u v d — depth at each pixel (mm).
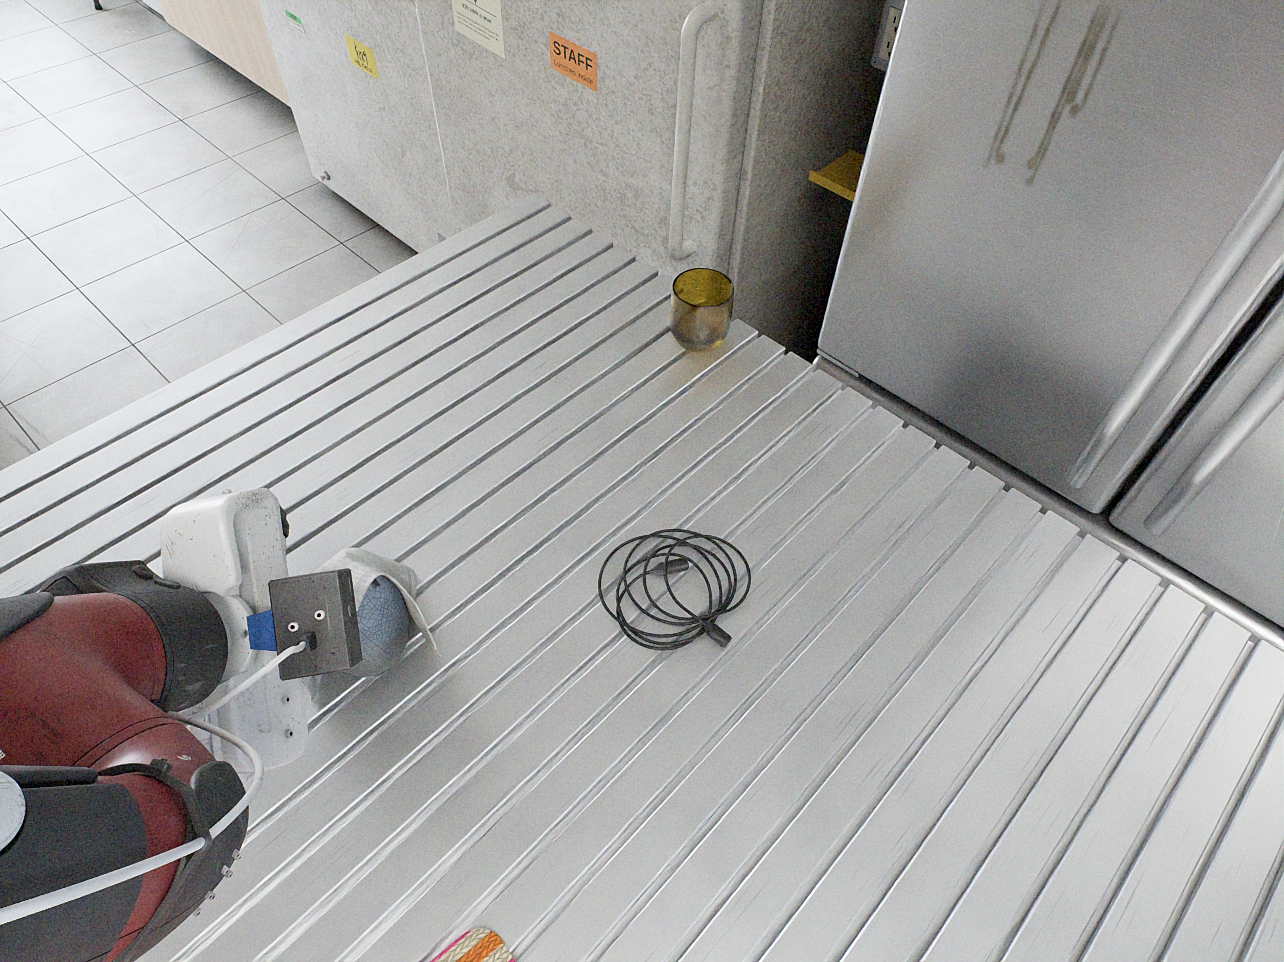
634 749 779
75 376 2250
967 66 883
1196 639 856
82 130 2990
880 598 873
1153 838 732
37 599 448
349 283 2519
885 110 975
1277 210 716
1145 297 887
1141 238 857
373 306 1135
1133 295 895
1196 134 775
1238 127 750
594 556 895
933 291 1067
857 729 797
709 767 759
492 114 1599
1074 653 840
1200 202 803
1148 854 724
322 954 661
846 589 879
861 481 969
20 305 2416
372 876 696
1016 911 694
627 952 666
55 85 3173
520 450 984
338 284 2515
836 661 827
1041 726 792
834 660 828
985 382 1089
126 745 385
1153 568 1073
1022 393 1059
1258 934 689
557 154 1527
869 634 847
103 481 940
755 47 1166
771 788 749
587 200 1541
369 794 743
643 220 1461
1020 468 1128
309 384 1041
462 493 943
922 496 958
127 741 387
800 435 1011
